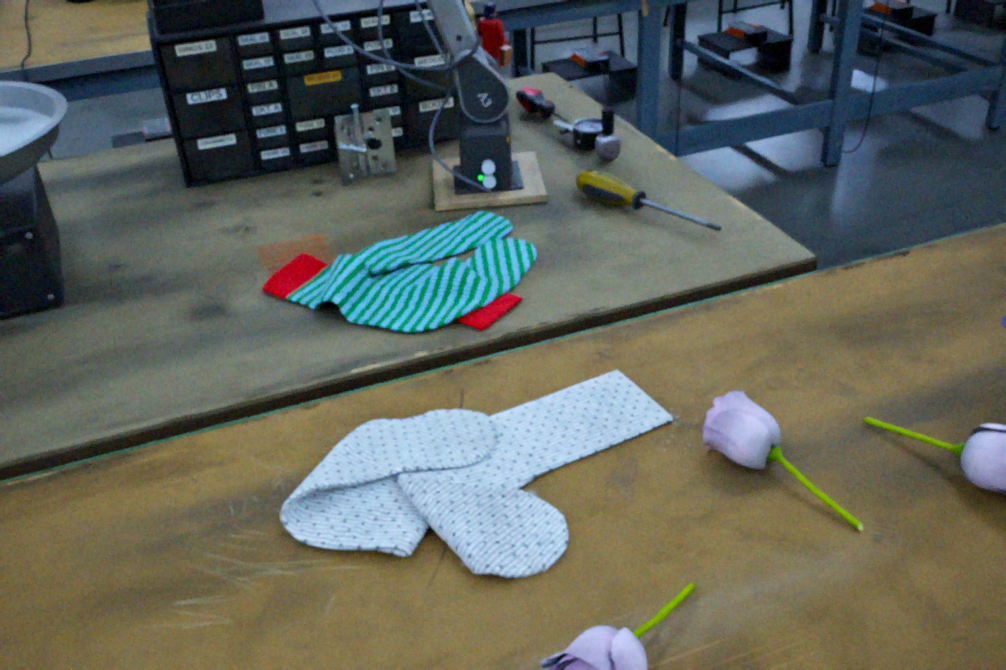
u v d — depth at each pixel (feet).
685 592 2.271
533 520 2.510
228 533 2.554
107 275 3.795
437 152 4.676
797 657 2.136
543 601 2.306
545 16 9.046
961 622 2.192
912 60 14.254
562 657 2.034
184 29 4.180
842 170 11.153
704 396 2.945
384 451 2.719
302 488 2.532
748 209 3.991
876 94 10.986
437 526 2.461
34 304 3.529
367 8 4.344
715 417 2.608
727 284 3.535
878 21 13.978
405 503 2.562
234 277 3.728
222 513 2.617
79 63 7.697
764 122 10.615
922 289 3.398
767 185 10.919
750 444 2.564
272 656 2.211
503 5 8.716
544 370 3.103
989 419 2.782
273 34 4.256
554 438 2.784
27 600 2.392
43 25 8.658
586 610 2.276
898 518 2.474
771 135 10.737
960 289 3.385
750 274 3.555
